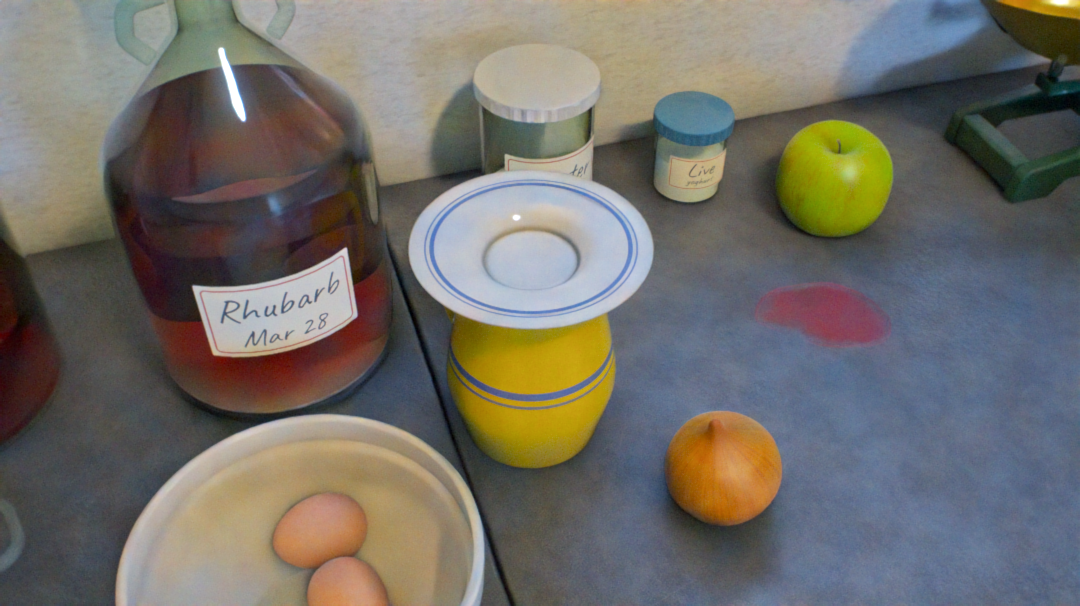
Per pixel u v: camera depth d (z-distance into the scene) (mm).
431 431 704
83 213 835
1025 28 793
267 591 600
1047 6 890
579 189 644
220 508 595
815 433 704
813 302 800
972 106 946
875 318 787
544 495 665
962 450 694
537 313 560
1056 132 980
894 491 669
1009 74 1059
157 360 751
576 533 644
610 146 956
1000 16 799
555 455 666
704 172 865
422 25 822
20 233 829
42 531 641
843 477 677
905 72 1027
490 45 855
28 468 678
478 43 850
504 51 810
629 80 924
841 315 791
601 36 884
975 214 885
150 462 682
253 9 768
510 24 848
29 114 765
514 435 639
